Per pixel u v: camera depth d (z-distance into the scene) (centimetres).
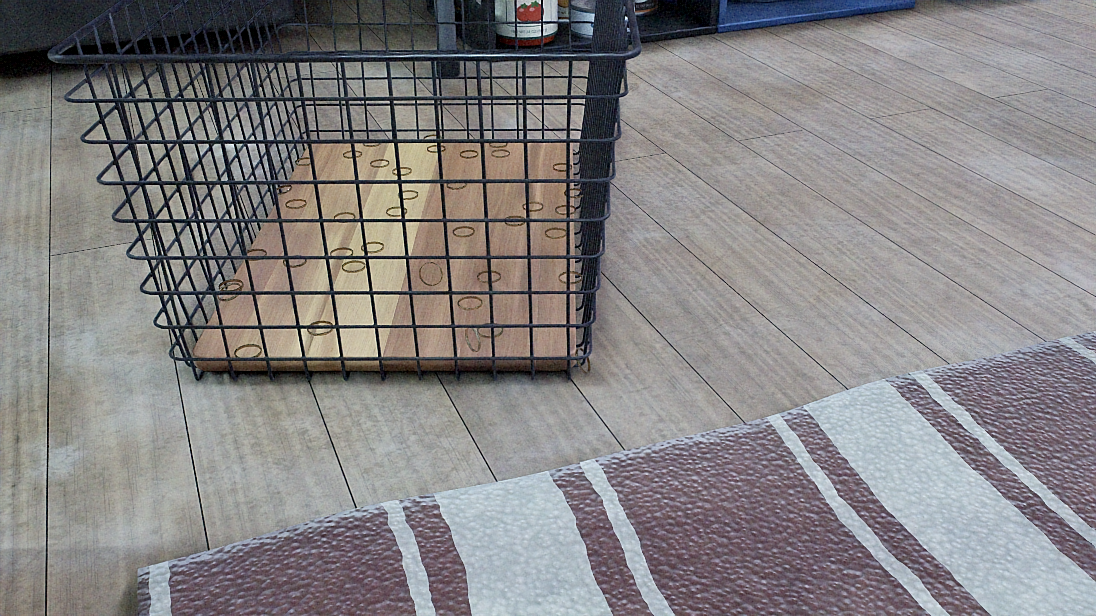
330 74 132.2
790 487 61.2
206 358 71.5
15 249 91.2
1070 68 130.9
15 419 69.7
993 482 62.0
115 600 55.6
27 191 101.9
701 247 90.1
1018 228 92.5
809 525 58.8
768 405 70.1
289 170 105.7
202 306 77.8
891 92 123.9
